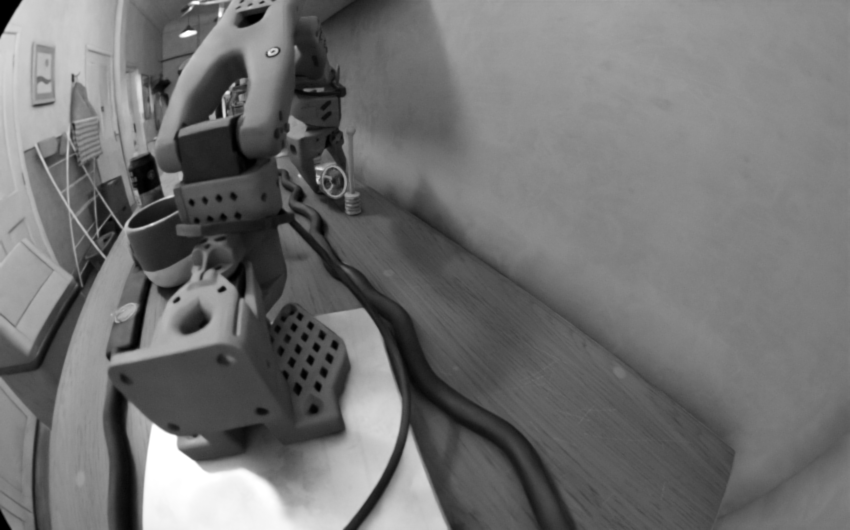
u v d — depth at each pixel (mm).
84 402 87
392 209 373
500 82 218
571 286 234
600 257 204
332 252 256
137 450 87
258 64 99
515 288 256
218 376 63
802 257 81
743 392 124
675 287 160
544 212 233
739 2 54
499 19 189
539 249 250
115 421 87
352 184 334
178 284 205
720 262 130
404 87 322
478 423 139
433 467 127
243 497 83
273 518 80
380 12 303
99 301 166
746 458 117
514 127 226
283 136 114
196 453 85
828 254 64
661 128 136
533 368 185
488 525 103
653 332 182
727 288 129
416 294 238
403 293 238
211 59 93
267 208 121
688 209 140
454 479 122
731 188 112
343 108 483
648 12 104
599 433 144
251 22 114
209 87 99
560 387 173
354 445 117
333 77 265
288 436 106
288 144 303
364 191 422
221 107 830
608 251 197
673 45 104
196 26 3347
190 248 203
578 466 128
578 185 200
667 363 176
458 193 312
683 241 148
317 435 114
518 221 259
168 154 88
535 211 240
